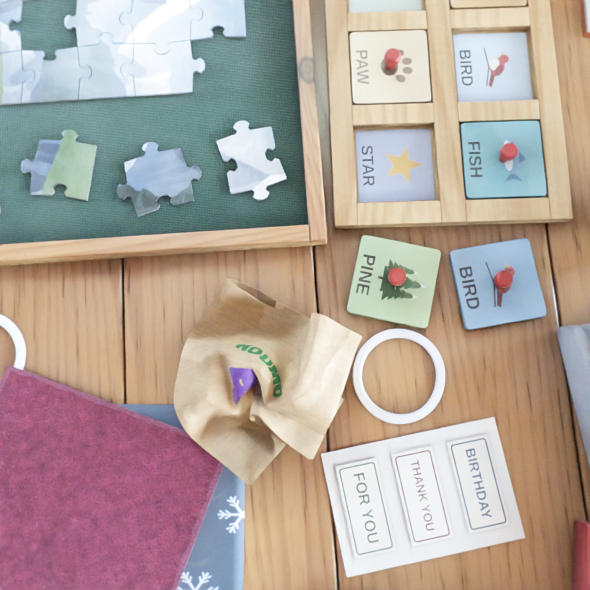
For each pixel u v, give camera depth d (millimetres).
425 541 563
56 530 562
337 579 578
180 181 611
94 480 570
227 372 548
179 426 583
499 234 614
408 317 592
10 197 612
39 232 606
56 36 641
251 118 625
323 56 646
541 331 597
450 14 640
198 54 637
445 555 563
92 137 622
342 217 604
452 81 628
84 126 624
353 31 638
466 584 559
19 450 575
